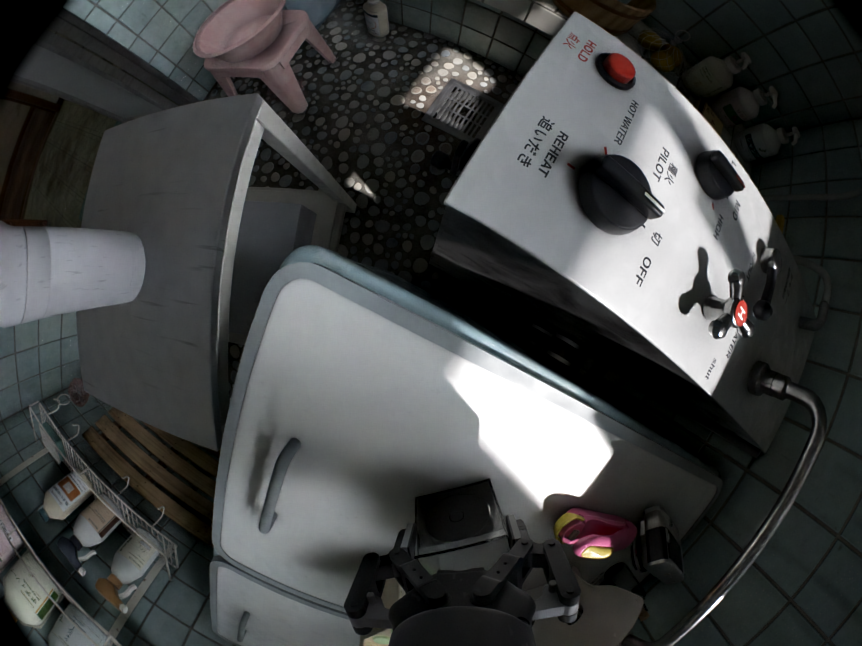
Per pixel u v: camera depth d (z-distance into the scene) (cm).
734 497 31.1
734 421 25.5
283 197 61.5
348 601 13.0
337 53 64.5
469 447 26.1
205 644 29.5
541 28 40.9
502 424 25.9
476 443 26.1
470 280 62.7
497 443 26.3
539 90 15.7
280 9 32.4
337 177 75.3
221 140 21.7
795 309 22.3
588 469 28.2
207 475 75.2
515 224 17.7
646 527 28.6
